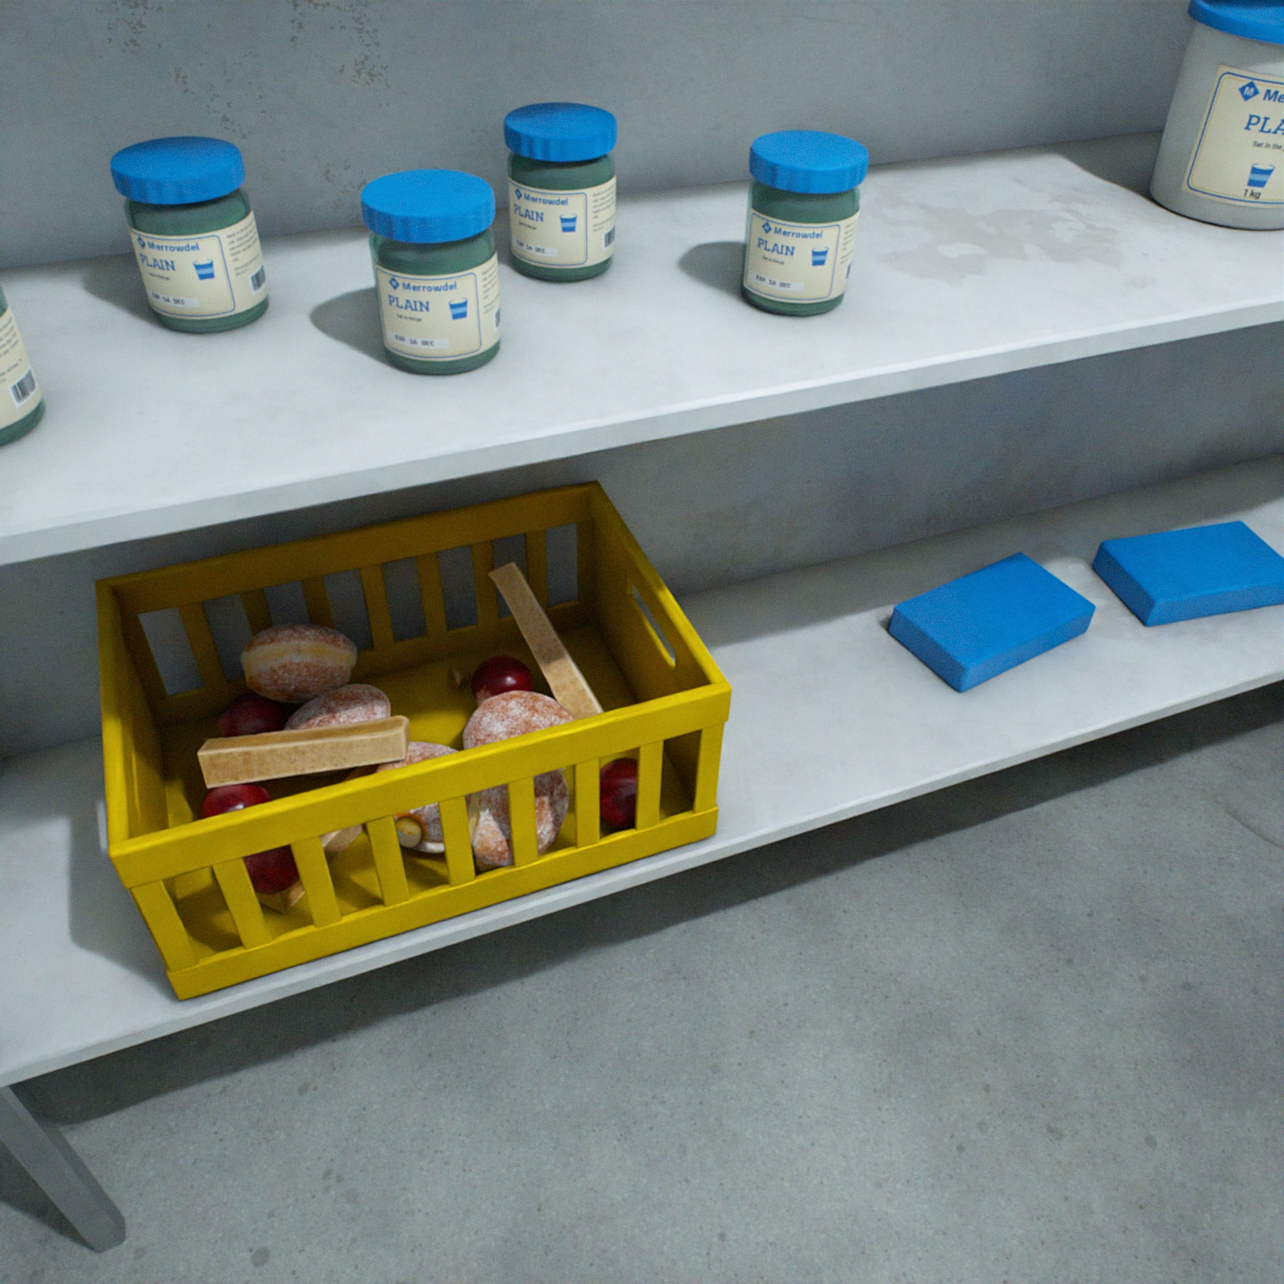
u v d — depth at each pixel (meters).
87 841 0.845
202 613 0.863
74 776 0.893
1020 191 0.822
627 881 0.841
